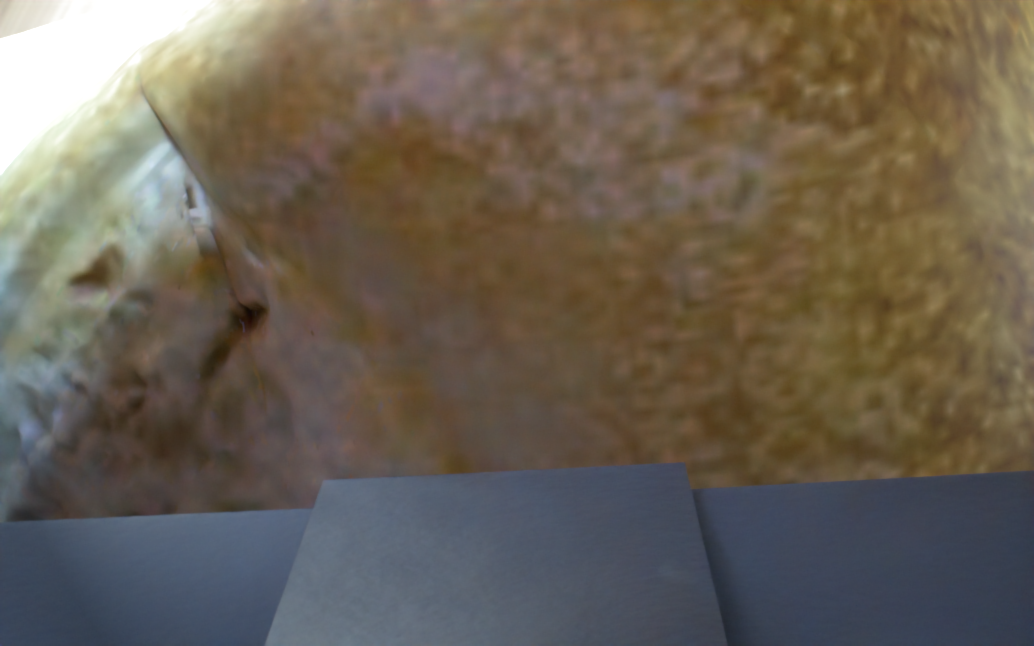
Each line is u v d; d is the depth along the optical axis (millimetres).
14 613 80
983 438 130
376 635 71
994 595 79
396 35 129
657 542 80
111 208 139
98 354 137
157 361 134
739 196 125
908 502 88
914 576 81
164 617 79
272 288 133
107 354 137
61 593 82
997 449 130
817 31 127
